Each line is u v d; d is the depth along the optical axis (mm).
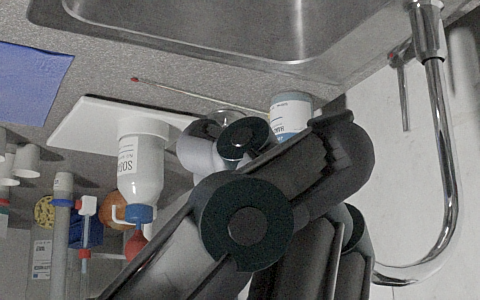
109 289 101
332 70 973
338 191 112
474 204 823
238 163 144
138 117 1042
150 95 1020
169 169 1404
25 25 789
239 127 152
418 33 781
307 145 113
